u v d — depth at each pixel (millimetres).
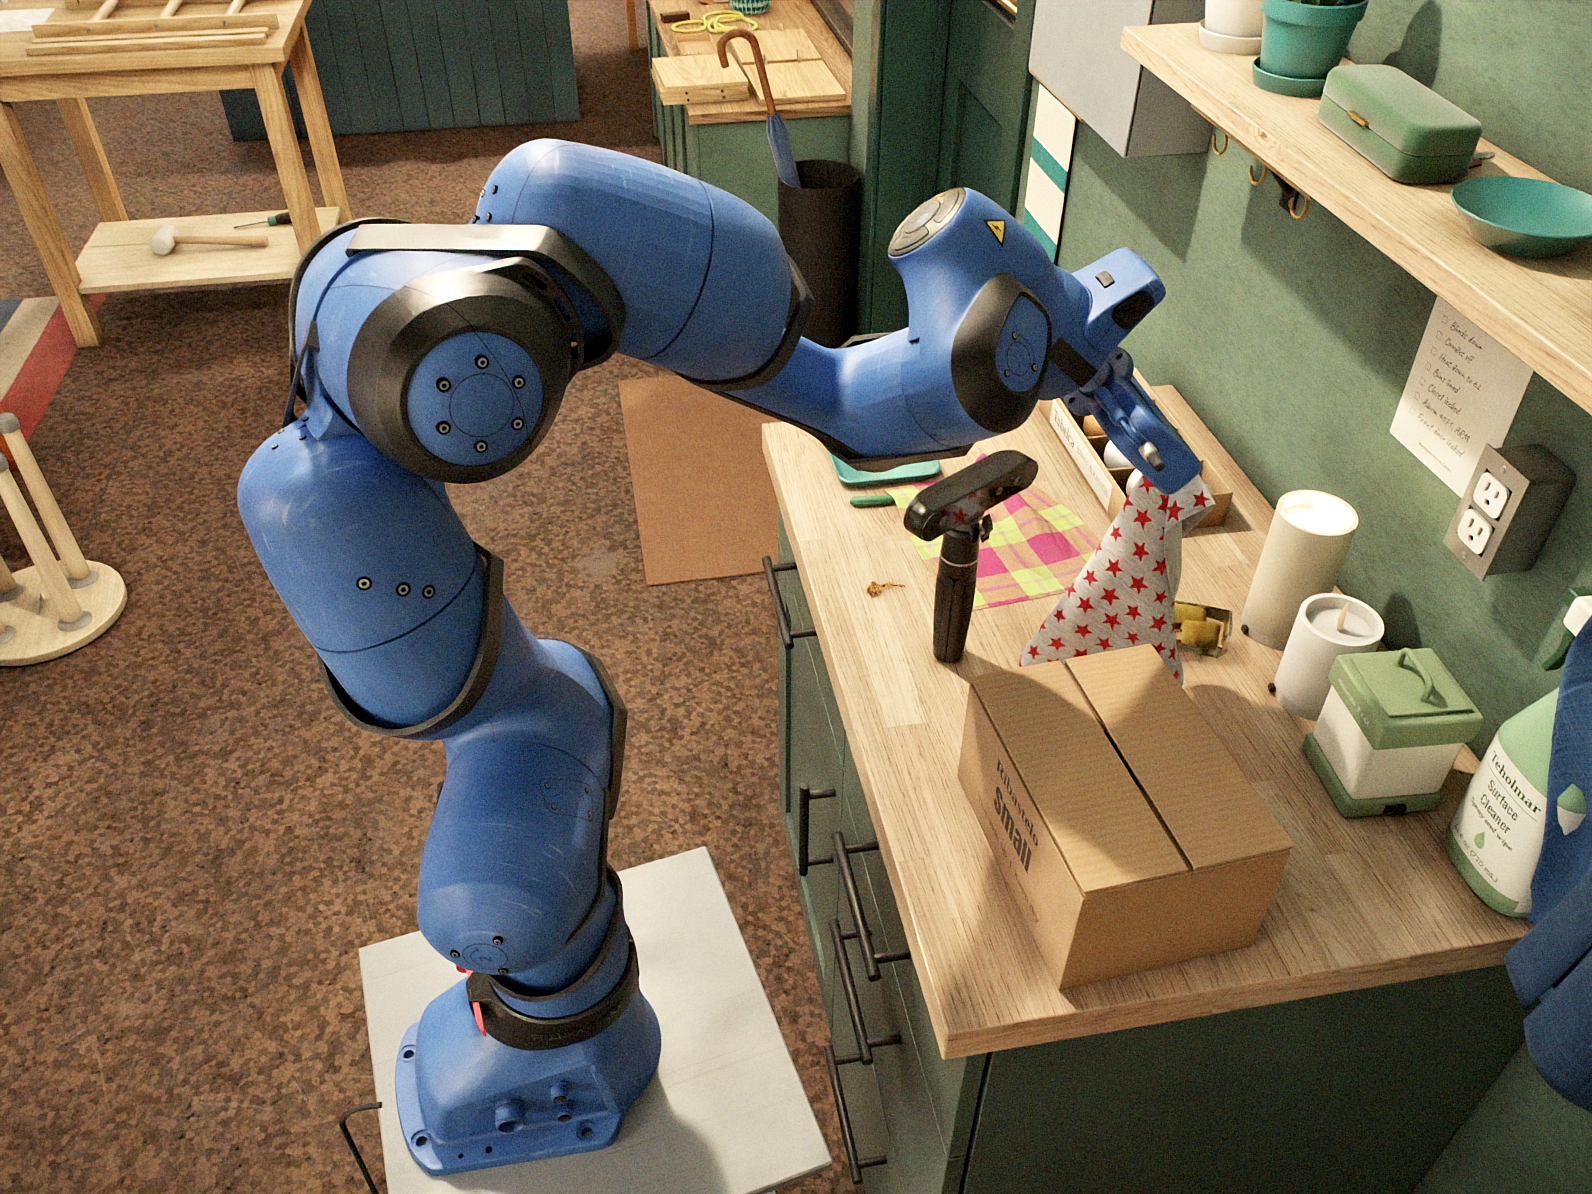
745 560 2774
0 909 2060
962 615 1195
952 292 843
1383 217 923
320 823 2201
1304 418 1370
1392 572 1246
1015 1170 1112
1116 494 1404
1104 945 930
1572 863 949
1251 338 1461
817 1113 1789
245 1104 1799
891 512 1443
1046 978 967
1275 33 1112
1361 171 993
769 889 2091
